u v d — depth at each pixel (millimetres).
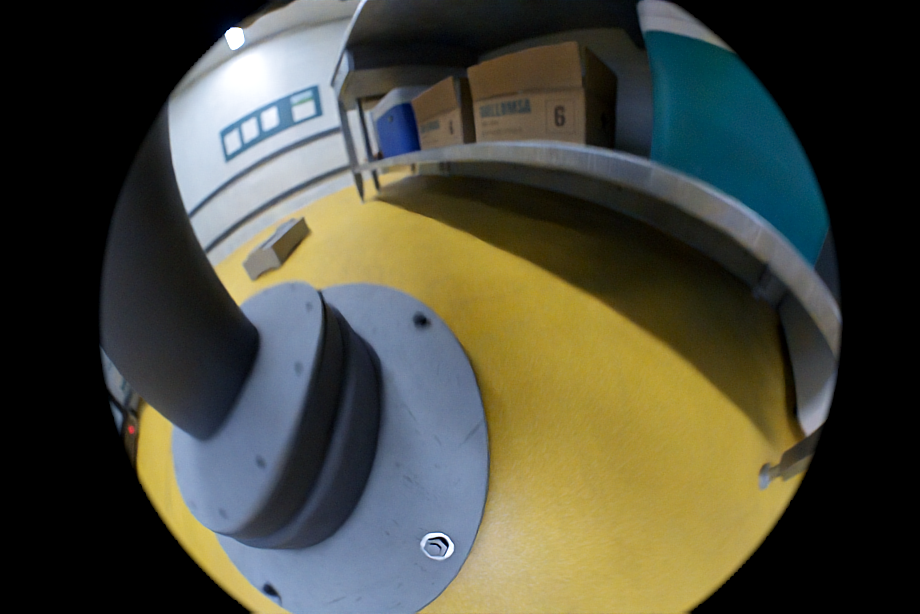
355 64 344
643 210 612
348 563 70
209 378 69
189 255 56
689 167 144
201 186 844
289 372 113
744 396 130
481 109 384
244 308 188
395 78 563
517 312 331
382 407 189
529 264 426
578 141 288
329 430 115
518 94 295
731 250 344
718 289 315
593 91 211
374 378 205
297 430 90
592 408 208
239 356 104
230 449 62
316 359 124
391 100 573
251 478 54
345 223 853
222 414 74
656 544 65
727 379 167
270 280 561
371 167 694
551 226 566
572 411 210
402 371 219
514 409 223
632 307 312
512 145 222
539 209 683
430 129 578
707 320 259
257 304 187
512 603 60
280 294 193
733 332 219
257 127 1048
